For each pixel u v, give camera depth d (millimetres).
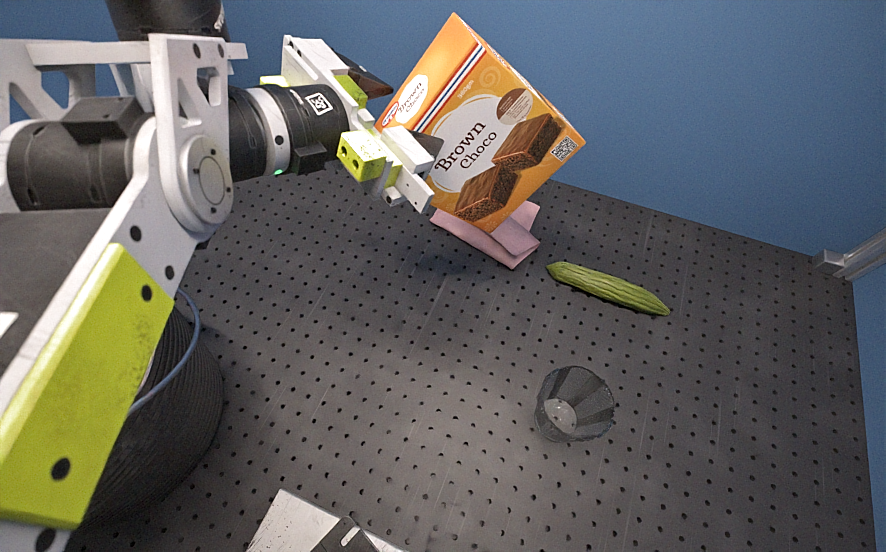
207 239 206
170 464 449
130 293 146
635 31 517
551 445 540
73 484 120
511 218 692
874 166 537
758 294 651
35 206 168
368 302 644
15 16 615
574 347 608
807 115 519
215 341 612
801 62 477
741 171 613
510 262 666
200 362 489
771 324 626
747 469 526
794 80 494
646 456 544
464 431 549
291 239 704
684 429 550
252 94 268
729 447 539
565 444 541
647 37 518
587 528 494
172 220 179
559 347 608
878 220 593
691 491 514
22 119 663
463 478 521
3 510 101
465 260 683
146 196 163
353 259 684
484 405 566
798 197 612
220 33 234
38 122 177
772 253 690
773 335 617
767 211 651
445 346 608
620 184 719
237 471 525
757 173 606
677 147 622
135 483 406
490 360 598
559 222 722
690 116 577
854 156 537
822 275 669
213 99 211
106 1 213
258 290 655
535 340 613
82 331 125
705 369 591
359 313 635
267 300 646
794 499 509
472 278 666
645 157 657
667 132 609
